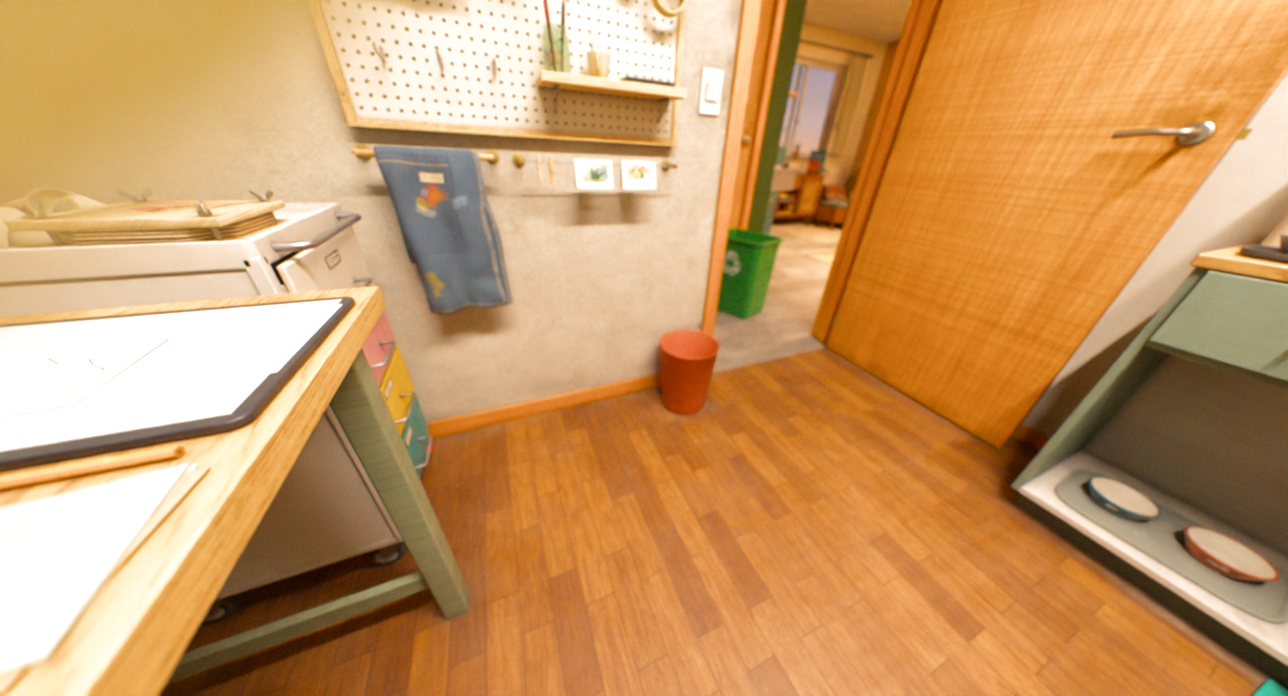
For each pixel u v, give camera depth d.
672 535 0.949
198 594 0.169
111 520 0.175
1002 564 0.921
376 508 0.734
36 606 0.143
